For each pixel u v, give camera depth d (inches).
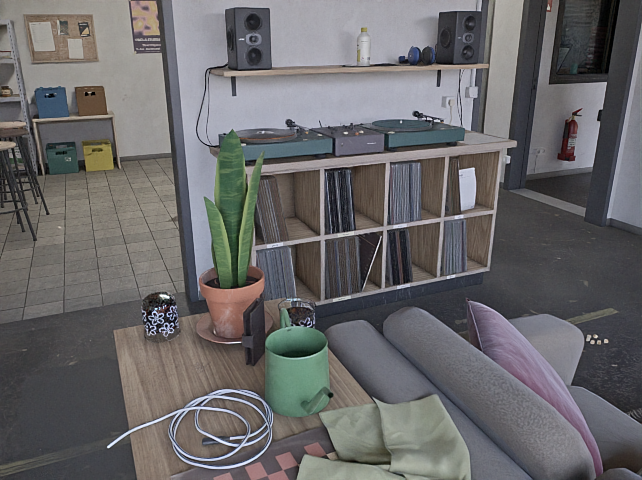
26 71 237.01
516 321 66.18
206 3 104.11
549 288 127.57
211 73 106.78
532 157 221.65
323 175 102.93
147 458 33.48
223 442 34.12
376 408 37.78
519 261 143.10
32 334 109.23
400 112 128.24
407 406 39.23
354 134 103.85
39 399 89.18
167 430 35.89
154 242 158.59
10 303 122.32
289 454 33.49
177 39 104.12
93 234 165.75
